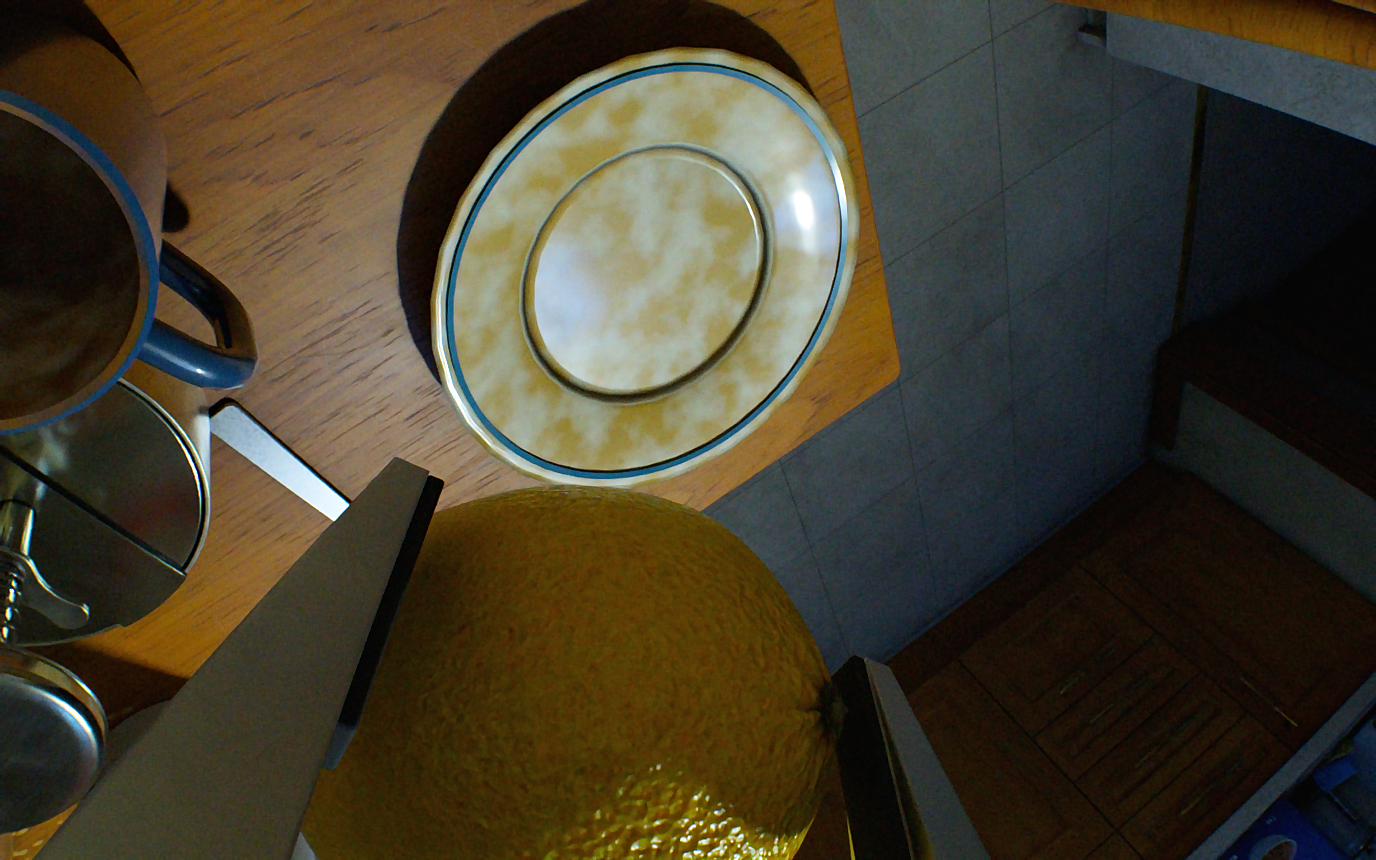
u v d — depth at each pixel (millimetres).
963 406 1862
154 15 223
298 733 56
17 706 161
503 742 77
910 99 1326
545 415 353
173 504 253
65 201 230
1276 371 2005
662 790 77
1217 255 2089
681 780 77
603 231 329
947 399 1817
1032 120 1487
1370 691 1756
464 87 279
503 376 332
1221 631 2021
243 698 56
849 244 376
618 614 82
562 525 91
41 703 163
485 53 276
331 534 74
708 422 400
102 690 330
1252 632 1991
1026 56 1398
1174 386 2206
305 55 249
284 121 257
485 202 285
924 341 1671
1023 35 1369
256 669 58
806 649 91
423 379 330
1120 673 2039
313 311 294
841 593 2034
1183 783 1815
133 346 181
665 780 77
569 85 275
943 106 1367
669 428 392
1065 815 1858
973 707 2104
